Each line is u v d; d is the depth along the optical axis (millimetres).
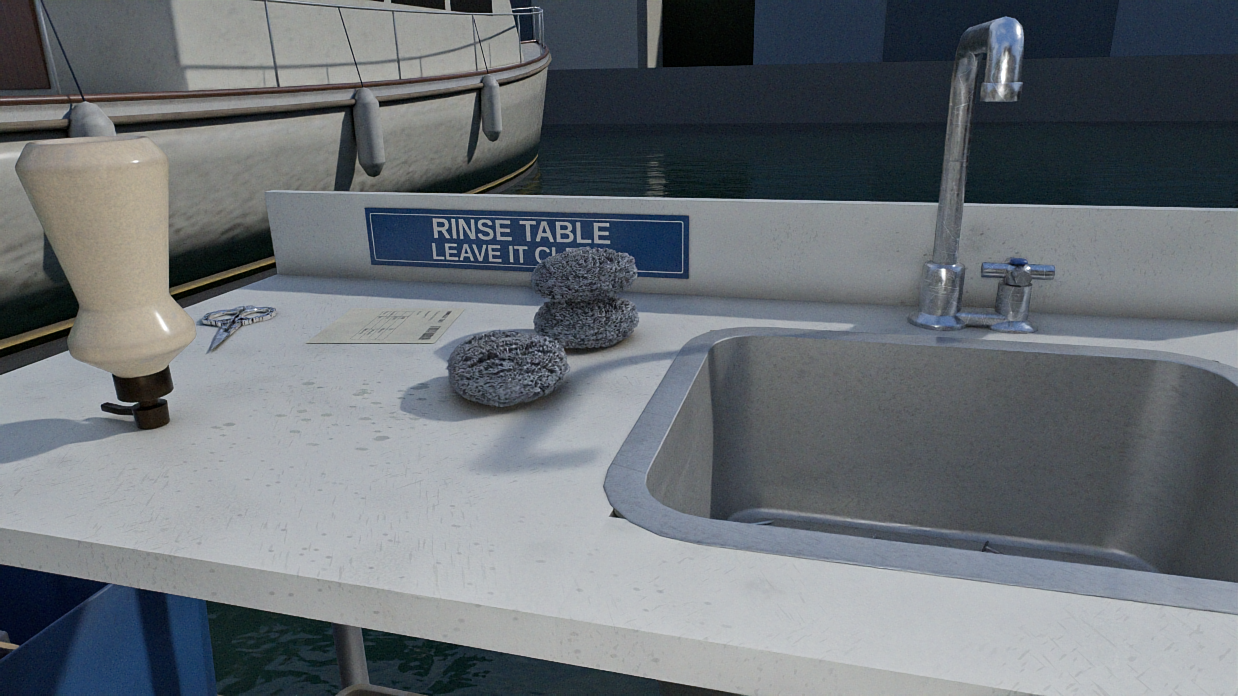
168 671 972
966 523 646
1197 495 561
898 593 332
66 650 831
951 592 332
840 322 682
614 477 429
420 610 341
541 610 327
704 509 597
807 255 733
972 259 697
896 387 634
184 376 593
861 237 716
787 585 339
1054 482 620
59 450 478
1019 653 297
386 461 455
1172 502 584
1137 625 310
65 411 535
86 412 532
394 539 379
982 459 630
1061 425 608
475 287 819
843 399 647
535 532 382
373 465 451
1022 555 621
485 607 331
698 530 378
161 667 961
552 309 629
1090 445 606
